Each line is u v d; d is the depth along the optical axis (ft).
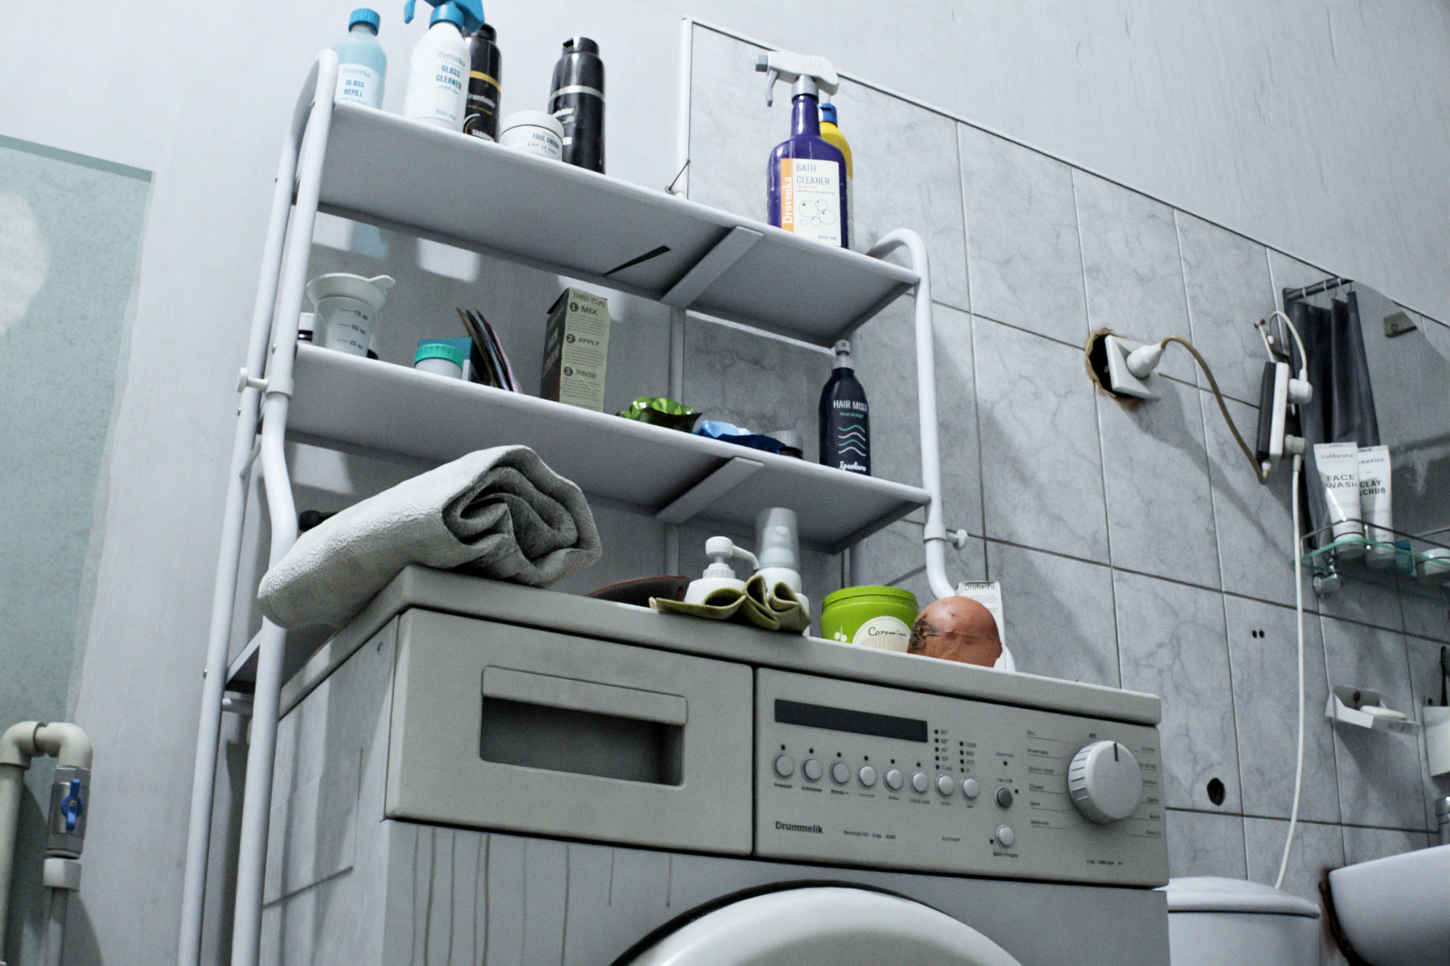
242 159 4.997
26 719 4.071
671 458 4.902
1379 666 7.041
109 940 3.987
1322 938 6.259
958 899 3.312
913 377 6.118
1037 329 6.576
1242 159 7.911
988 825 3.403
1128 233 7.128
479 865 2.810
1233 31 8.337
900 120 6.597
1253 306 7.449
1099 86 7.474
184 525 4.500
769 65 5.740
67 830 3.820
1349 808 6.609
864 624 4.535
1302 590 6.917
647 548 5.287
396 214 5.107
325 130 4.440
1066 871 3.470
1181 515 6.650
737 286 5.558
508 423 4.667
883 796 3.290
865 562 5.486
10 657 4.103
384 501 3.061
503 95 5.625
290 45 5.236
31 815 3.990
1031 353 6.507
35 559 4.231
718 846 3.055
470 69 5.152
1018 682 3.574
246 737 4.385
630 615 3.126
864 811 3.253
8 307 4.423
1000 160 6.836
